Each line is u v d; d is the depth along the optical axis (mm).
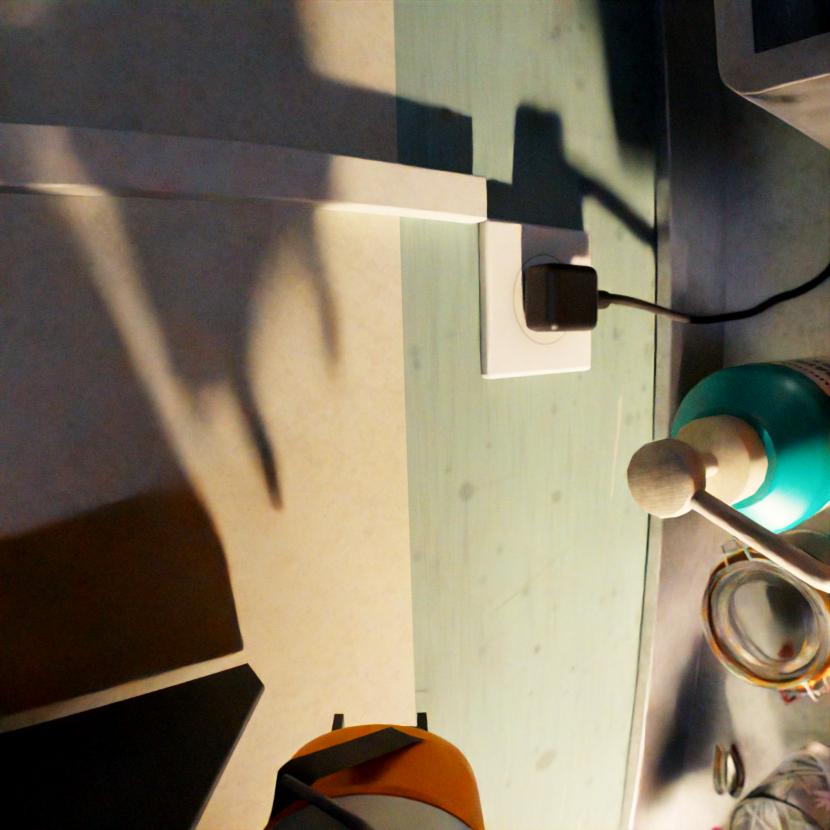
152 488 221
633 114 365
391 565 293
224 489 239
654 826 481
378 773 180
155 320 215
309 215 246
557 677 383
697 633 467
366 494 279
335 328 260
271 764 265
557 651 379
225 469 238
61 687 207
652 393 407
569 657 388
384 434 281
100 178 186
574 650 390
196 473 231
